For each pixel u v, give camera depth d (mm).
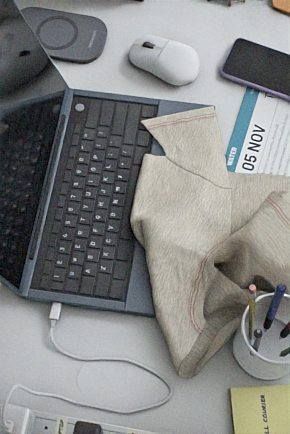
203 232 919
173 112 998
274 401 839
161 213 914
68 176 959
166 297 873
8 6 846
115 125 991
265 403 838
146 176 944
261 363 794
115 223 930
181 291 875
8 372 867
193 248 889
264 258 824
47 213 939
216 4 1097
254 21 1083
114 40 1072
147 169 948
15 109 866
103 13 1093
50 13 1082
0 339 884
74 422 809
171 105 1003
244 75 1027
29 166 902
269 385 847
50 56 1051
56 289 894
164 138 977
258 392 843
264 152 986
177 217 906
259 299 801
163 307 868
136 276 898
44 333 887
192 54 1018
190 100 1026
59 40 1060
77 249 915
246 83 1024
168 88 1035
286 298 805
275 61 1036
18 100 873
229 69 1032
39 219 926
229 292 858
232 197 957
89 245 917
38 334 886
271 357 867
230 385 857
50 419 811
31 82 904
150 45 1023
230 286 859
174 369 866
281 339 876
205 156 963
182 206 921
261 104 1019
